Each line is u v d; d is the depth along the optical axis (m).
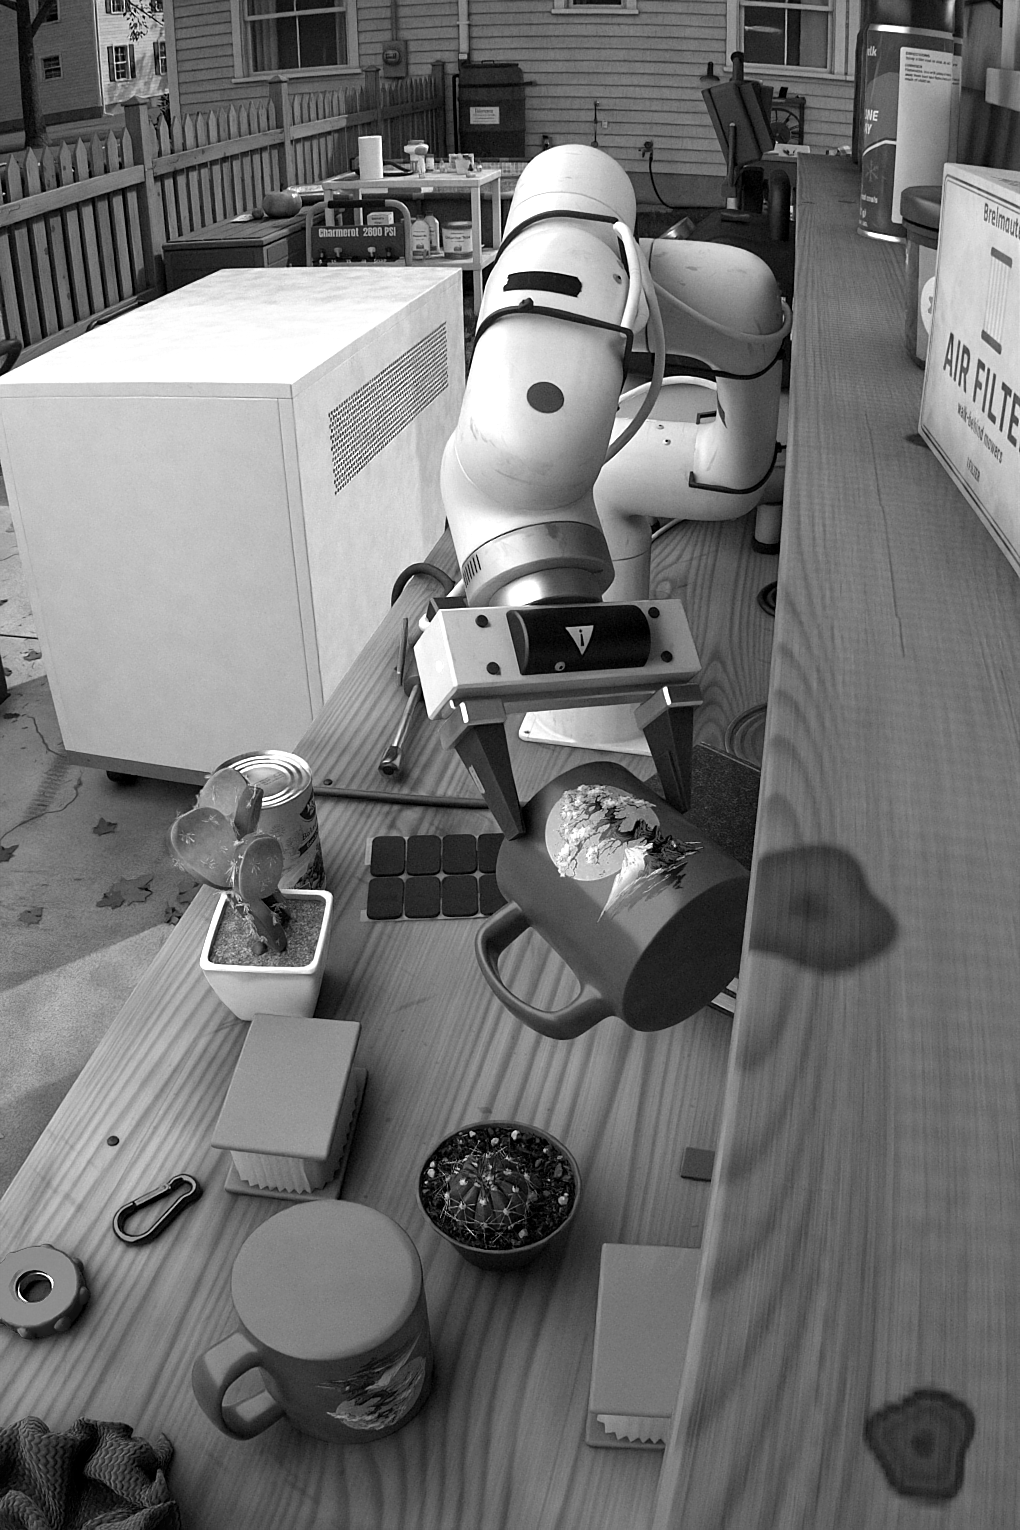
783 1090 0.166
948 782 0.228
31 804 2.460
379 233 4.037
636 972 0.504
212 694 2.196
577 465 0.551
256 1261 0.515
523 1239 0.583
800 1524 0.110
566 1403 0.545
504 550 0.575
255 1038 0.702
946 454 0.373
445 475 0.610
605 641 0.565
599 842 0.532
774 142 1.594
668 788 0.590
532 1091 0.726
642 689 0.596
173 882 2.234
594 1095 0.721
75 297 5.024
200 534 2.006
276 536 1.968
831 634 0.281
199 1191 0.658
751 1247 0.143
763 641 1.204
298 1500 0.499
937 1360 0.126
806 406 0.435
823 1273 0.139
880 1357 0.128
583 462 0.552
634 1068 0.739
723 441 0.858
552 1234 0.581
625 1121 0.703
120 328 2.232
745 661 1.170
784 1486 0.114
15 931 2.118
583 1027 0.527
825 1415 0.122
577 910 0.527
